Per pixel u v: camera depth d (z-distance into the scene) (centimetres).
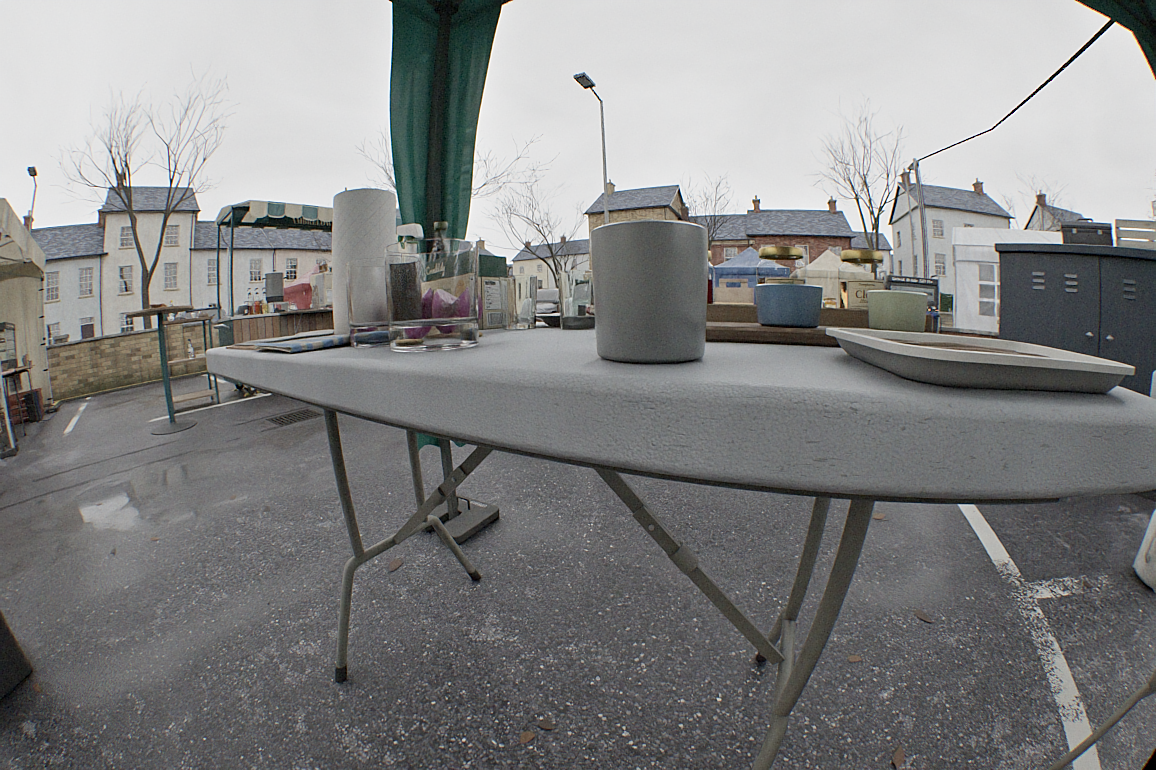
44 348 225.5
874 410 12.4
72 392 319.9
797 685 31.8
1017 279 124.7
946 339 21.5
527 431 20.3
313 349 37.2
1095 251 65.1
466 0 107.6
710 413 15.7
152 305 207.5
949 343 19.3
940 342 19.7
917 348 12.3
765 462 14.9
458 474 65.7
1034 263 110.5
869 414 12.5
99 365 372.6
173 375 514.2
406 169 114.5
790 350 26.8
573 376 18.9
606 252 21.0
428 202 121.4
